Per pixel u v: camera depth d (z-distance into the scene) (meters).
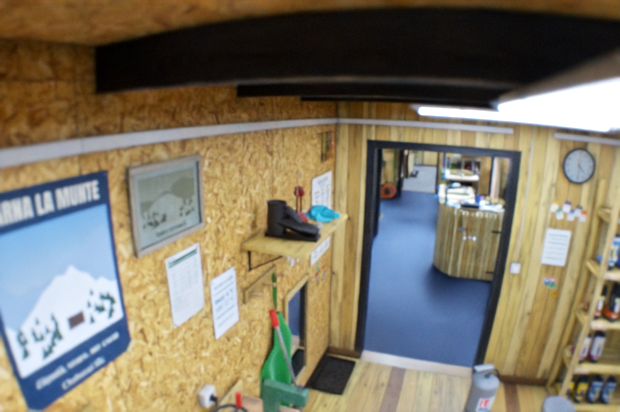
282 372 2.365
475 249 5.110
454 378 3.219
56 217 0.884
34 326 0.821
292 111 2.304
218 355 1.736
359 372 3.400
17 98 0.737
